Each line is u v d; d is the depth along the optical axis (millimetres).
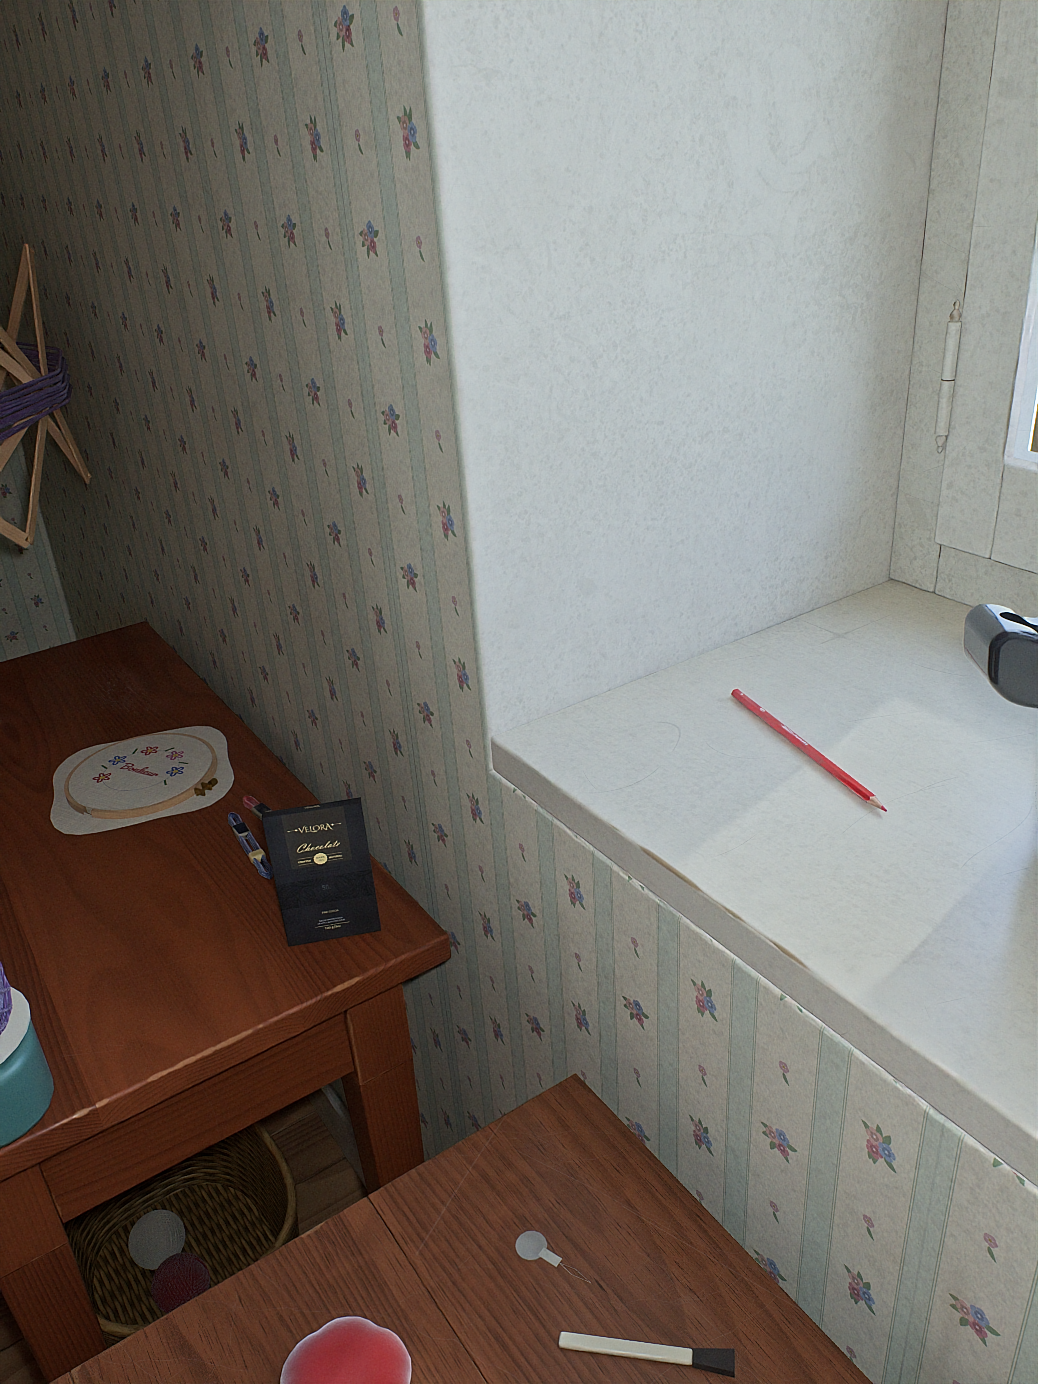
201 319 1049
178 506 1331
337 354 819
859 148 802
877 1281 607
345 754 1094
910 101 813
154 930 961
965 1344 559
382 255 714
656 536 829
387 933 937
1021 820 672
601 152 684
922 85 814
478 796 855
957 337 853
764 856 658
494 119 637
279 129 783
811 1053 592
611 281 723
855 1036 556
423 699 886
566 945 806
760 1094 648
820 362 860
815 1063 592
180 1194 1575
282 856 887
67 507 1967
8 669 1459
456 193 641
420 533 795
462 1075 1101
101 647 1502
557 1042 875
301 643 1101
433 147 627
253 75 791
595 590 814
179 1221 1485
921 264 881
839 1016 562
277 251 852
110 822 1115
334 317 803
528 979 884
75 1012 878
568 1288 625
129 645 1502
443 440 723
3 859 1072
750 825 686
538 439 736
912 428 936
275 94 771
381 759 1012
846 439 910
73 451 1341
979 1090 497
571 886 769
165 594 1535
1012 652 509
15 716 1338
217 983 896
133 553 1626
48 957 939
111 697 1366
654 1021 729
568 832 749
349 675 1013
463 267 660
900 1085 541
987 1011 538
